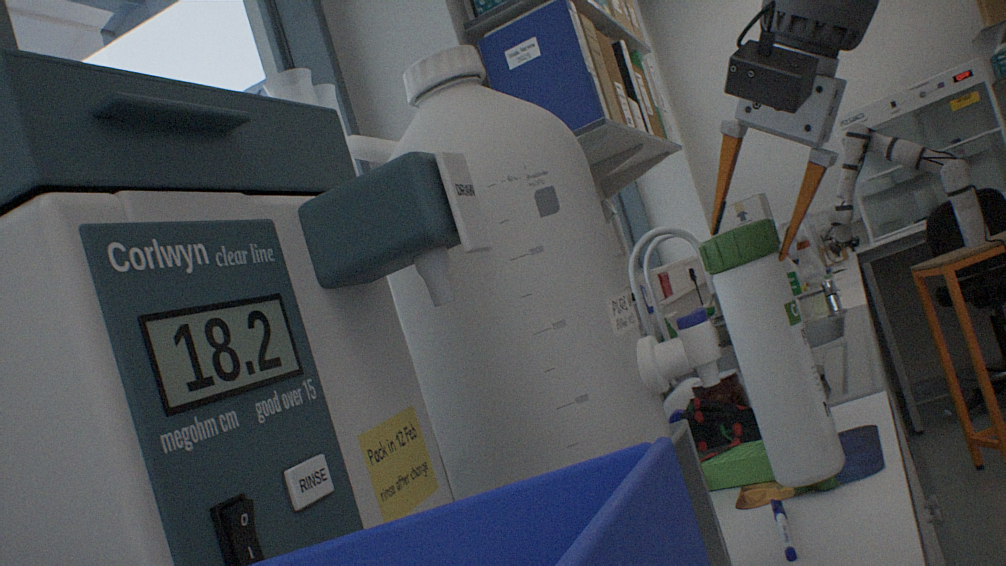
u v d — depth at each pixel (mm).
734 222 5222
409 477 563
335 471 490
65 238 375
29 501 385
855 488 902
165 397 391
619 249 3429
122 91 433
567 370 629
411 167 507
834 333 2353
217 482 407
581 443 626
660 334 2650
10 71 375
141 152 433
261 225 494
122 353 379
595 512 249
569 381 629
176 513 380
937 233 4643
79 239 380
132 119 431
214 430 415
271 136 539
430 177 512
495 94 689
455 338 643
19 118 373
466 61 698
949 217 4595
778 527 852
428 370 669
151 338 395
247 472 427
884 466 938
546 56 2420
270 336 471
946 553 3228
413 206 508
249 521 407
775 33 890
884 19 5393
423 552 269
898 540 730
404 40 2521
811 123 881
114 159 415
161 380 392
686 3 5793
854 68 5469
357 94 2584
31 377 380
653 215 5840
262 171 520
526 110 669
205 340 426
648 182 5837
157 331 399
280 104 559
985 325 5297
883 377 1381
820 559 752
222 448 416
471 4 2607
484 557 262
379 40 2548
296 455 464
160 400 390
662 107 3383
